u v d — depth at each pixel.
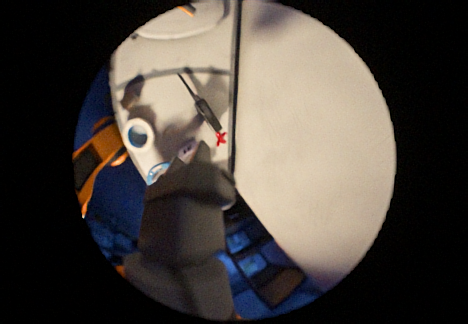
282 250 0.540
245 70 0.232
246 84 0.258
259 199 0.377
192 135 0.293
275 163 0.255
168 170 0.103
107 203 0.441
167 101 0.191
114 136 0.141
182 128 0.262
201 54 0.150
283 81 0.148
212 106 0.273
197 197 0.052
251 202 0.453
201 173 0.056
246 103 0.294
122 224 0.712
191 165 0.057
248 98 0.276
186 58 0.140
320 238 0.122
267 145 0.267
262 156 0.301
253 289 0.186
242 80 0.266
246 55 0.193
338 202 0.097
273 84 0.175
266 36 0.099
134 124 0.149
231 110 0.314
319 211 0.139
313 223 0.151
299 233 0.193
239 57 0.223
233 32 0.121
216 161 0.410
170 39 0.071
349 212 0.069
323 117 0.108
